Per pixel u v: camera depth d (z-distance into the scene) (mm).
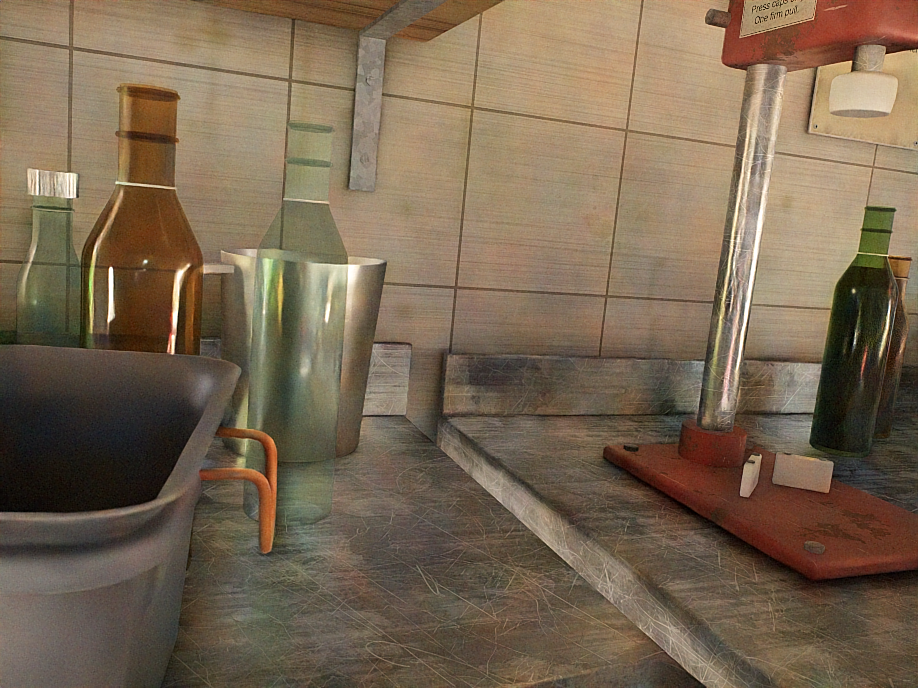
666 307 1012
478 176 890
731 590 507
